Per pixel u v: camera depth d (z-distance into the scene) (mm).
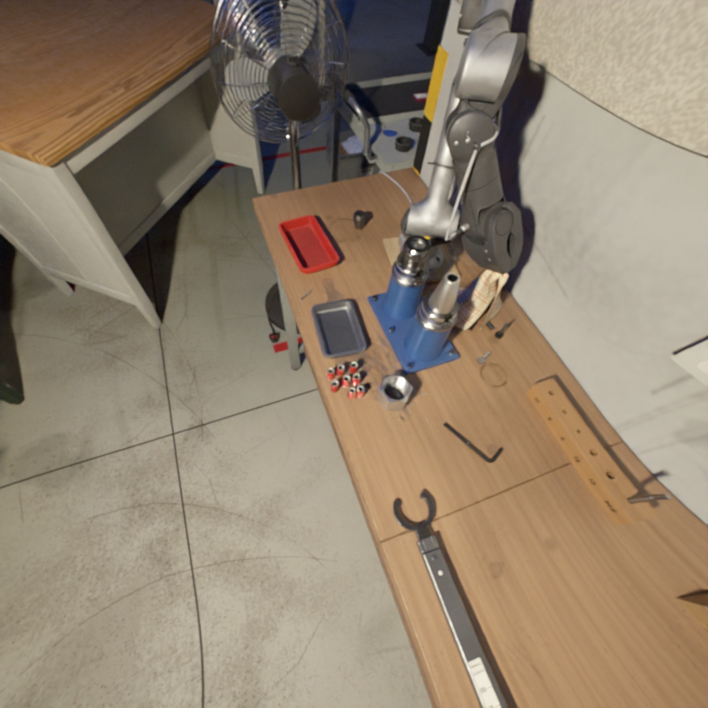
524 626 530
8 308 1916
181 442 1567
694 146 481
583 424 655
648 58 509
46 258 1675
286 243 901
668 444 615
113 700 1168
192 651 1205
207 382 1718
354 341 776
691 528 610
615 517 598
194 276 2062
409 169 1112
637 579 568
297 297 841
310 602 1279
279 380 1732
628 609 550
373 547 1374
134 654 1206
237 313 1934
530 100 678
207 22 1644
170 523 1401
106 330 1859
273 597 1284
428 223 788
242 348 1821
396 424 685
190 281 2042
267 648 1210
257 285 2039
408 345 743
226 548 1361
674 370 573
